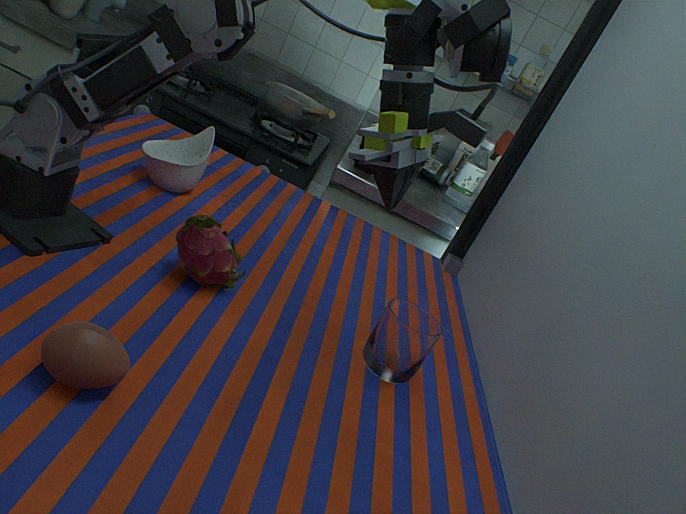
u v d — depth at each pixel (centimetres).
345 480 58.1
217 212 103.2
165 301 71.2
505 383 83.6
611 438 55.8
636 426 53.3
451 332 104.2
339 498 55.6
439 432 73.7
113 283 69.5
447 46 60.0
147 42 63.0
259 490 51.9
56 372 49.8
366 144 61.5
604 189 82.8
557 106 122.8
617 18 112.6
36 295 61.2
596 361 64.4
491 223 128.3
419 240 151.5
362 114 200.4
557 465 62.1
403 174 65.8
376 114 199.4
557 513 58.2
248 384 64.5
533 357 79.2
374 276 111.0
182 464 50.5
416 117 63.1
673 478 46.3
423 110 63.3
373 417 69.9
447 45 60.0
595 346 66.0
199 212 99.6
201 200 104.6
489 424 81.4
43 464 44.3
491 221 129.1
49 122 66.3
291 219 117.6
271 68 198.6
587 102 106.4
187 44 62.5
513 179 128.2
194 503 47.5
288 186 136.4
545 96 122.5
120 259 74.9
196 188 108.6
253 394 63.3
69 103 65.5
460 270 134.2
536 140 125.6
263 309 80.6
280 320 80.1
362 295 100.5
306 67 198.7
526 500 64.5
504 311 96.9
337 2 190.6
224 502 49.0
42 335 56.4
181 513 46.2
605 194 81.8
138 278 73.0
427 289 118.3
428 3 58.7
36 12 141.2
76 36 142.4
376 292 104.5
